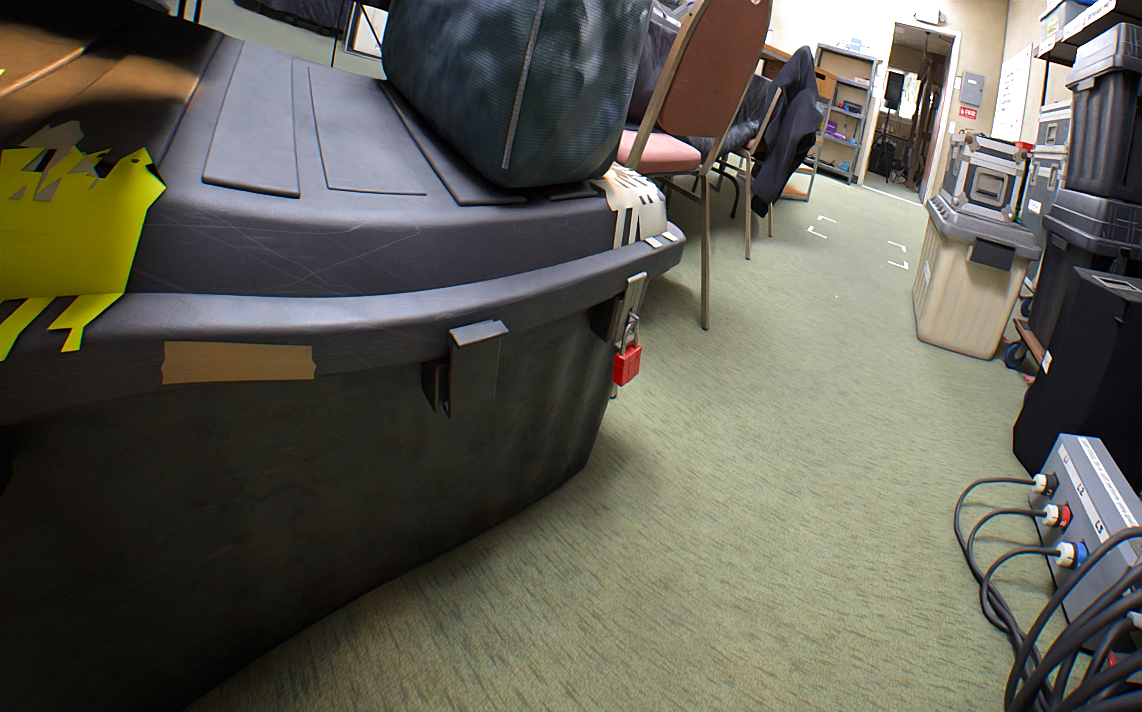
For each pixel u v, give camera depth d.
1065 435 0.378
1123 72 0.748
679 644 0.199
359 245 0.178
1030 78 3.097
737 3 0.910
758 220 2.294
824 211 2.985
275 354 0.092
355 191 0.205
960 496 0.419
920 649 0.159
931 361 1.031
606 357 0.469
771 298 1.349
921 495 0.472
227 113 0.144
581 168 0.396
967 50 4.560
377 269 0.187
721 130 1.085
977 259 1.098
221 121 0.133
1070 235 0.821
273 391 0.095
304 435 0.107
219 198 0.094
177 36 0.142
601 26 0.389
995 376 0.904
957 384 0.885
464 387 0.209
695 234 1.778
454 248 0.248
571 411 0.411
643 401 0.686
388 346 0.167
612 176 0.505
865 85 4.843
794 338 1.102
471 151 0.319
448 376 0.210
